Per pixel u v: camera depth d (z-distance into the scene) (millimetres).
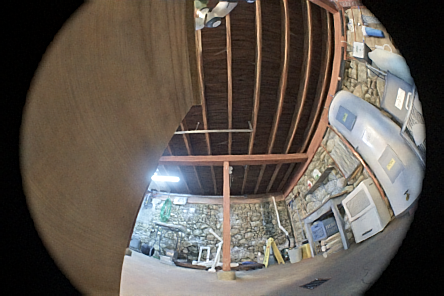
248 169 2923
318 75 1388
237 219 3002
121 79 98
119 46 73
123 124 117
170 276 660
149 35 119
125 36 73
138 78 131
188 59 346
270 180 3249
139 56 118
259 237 2529
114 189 97
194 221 2916
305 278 371
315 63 1261
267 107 1893
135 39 93
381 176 337
